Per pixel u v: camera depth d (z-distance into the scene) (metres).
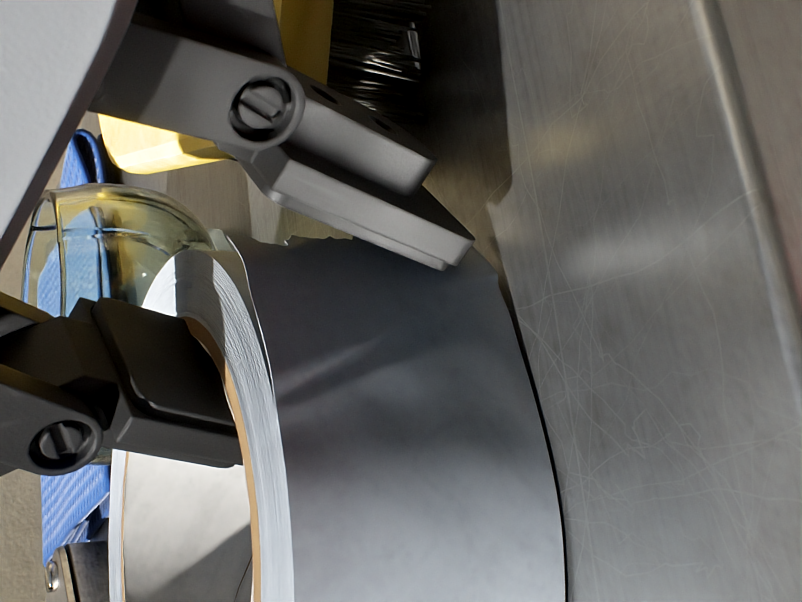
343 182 0.144
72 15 0.101
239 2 0.130
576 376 0.155
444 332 0.162
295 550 0.135
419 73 0.198
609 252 0.150
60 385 0.151
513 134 0.173
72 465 0.153
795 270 0.123
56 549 0.426
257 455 0.148
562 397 0.158
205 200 0.327
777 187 0.127
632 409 0.144
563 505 0.157
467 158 0.186
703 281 0.133
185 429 0.156
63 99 0.106
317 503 0.139
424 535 0.145
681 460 0.135
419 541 0.144
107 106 0.124
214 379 0.170
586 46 0.156
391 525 0.143
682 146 0.137
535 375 0.165
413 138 0.168
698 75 0.135
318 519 0.138
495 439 0.156
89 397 0.154
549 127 0.164
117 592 0.221
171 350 0.170
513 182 0.172
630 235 0.146
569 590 0.155
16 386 0.141
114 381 0.155
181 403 0.157
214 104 0.130
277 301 0.152
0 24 0.099
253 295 0.151
